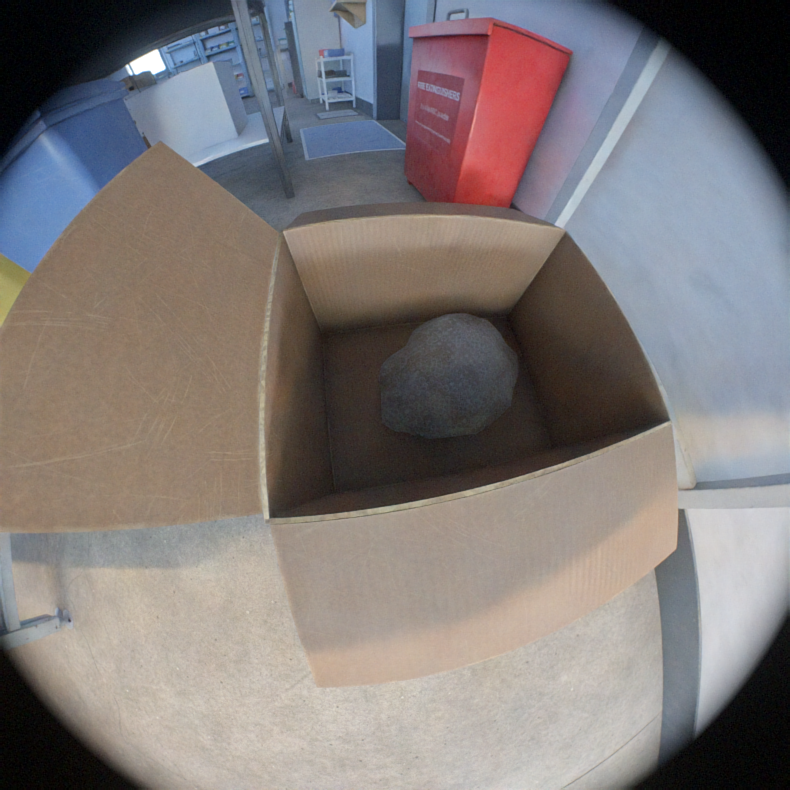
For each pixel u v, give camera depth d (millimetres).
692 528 250
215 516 118
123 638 247
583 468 163
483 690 267
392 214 263
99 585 281
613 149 226
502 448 417
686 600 224
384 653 133
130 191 89
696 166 118
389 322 485
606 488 161
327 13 727
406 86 902
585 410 320
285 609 322
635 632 275
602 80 152
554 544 152
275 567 347
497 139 356
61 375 59
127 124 194
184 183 130
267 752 195
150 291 108
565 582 147
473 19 140
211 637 287
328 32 905
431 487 229
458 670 286
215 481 125
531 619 141
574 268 287
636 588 314
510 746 205
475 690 268
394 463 406
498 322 511
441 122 398
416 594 143
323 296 379
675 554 275
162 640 266
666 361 296
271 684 264
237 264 181
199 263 144
